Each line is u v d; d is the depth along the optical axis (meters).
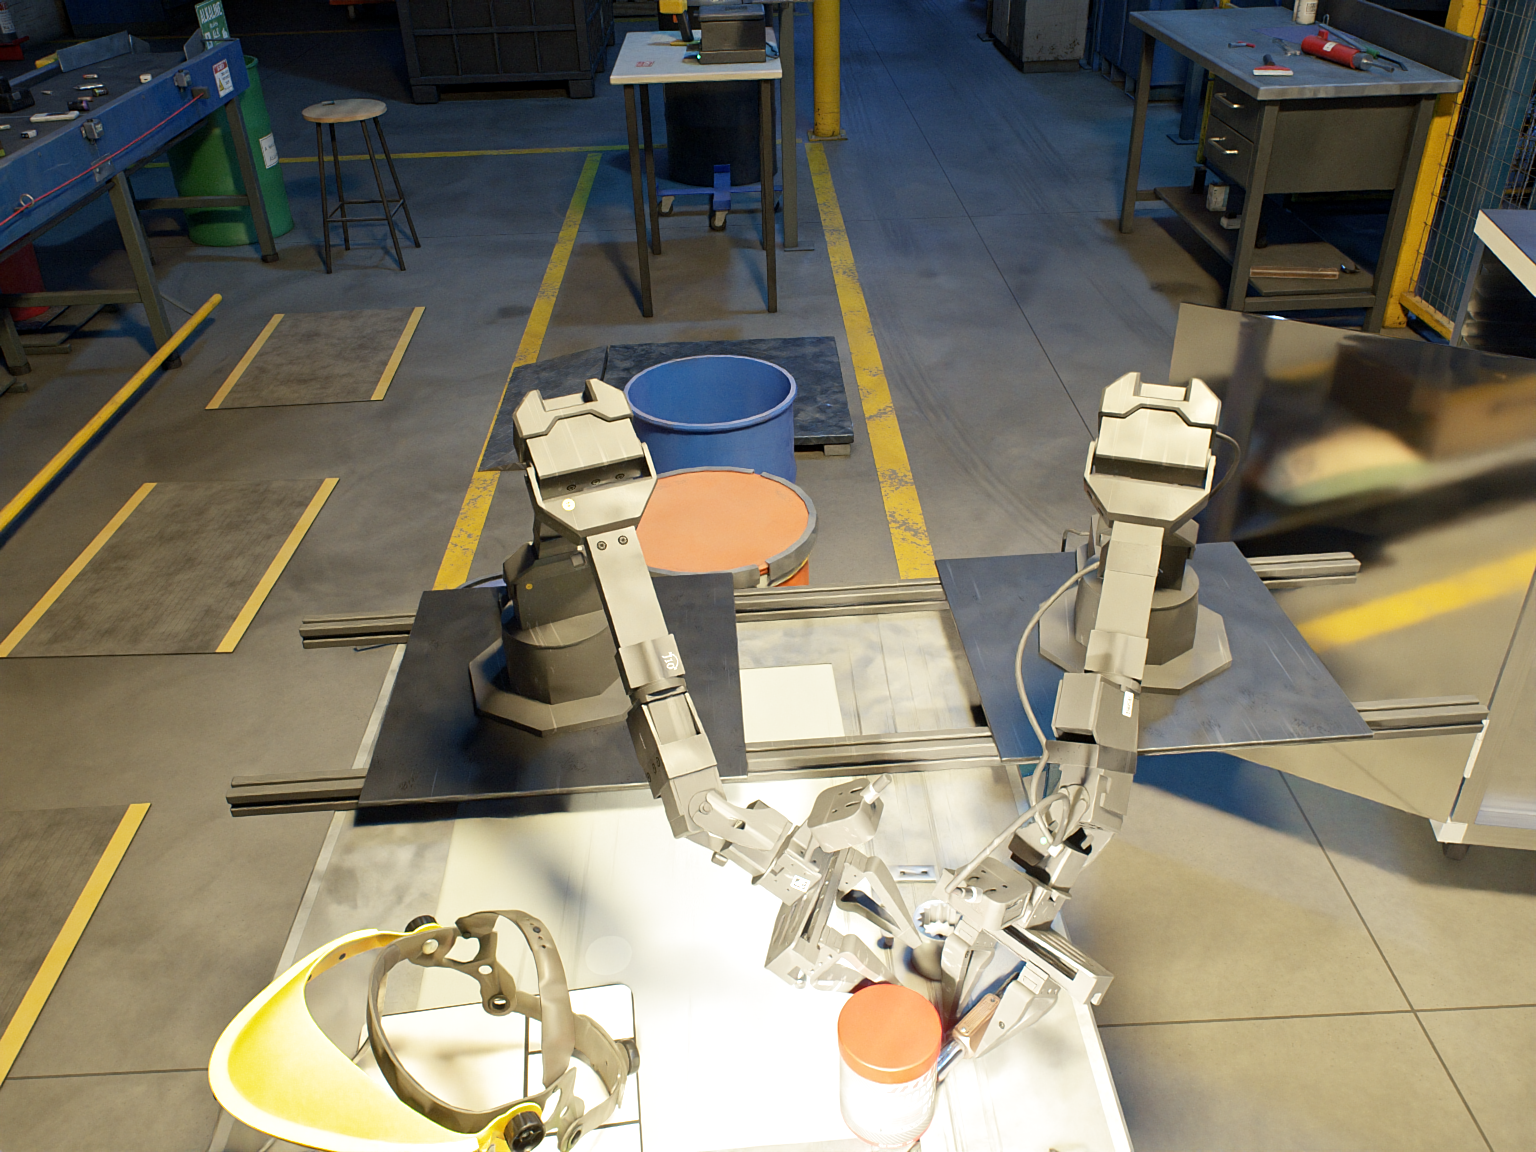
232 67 5.238
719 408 3.027
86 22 10.957
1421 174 4.302
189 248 5.822
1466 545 1.925
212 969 2.247
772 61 4.527
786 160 5.358
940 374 4.366
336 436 4.085
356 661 3.028
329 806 1.265
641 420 2.703
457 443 4.016
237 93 5.278
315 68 9.502
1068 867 0.984
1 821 2.582
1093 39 8.589
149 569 3.406
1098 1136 0.945
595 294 5.145
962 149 6.937
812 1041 1.023
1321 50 4.246
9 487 3.847
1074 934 2.259
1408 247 4.437
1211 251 5.378
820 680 1.429
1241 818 2.494
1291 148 4.146
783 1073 0.998
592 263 5.477
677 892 1.164
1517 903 2.290
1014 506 3.572
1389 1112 1.945
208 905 2.377
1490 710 2.040
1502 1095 1.964
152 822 2.574
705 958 1.098
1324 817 2.490
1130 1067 2.025
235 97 5.256
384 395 4.339
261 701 2.906
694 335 4.736
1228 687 1.339
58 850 2.506
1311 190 4.222
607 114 7.913
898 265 5.341
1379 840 2.433
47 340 4.745
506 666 1.392
